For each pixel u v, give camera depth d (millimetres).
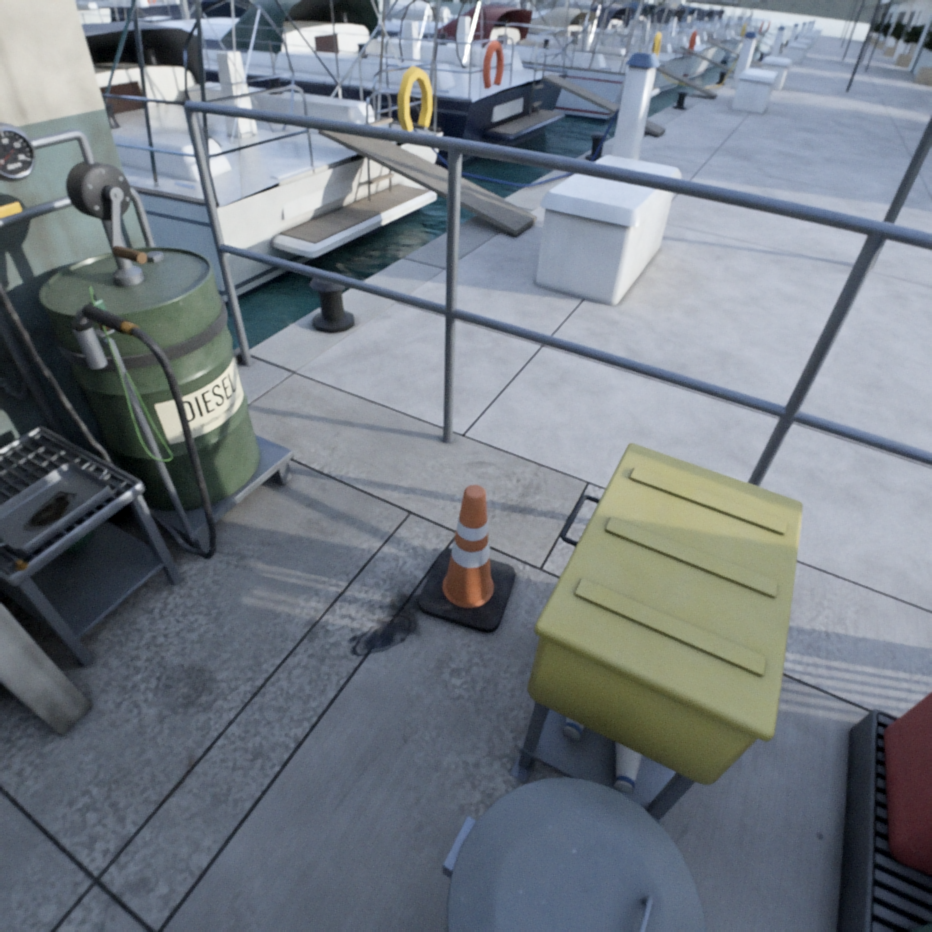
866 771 1352
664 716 960
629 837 828
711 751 955
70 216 1687
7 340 1563
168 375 1190
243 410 1896
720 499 1222
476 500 1532
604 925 737
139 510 1582
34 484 1476
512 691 1600
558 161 1537
